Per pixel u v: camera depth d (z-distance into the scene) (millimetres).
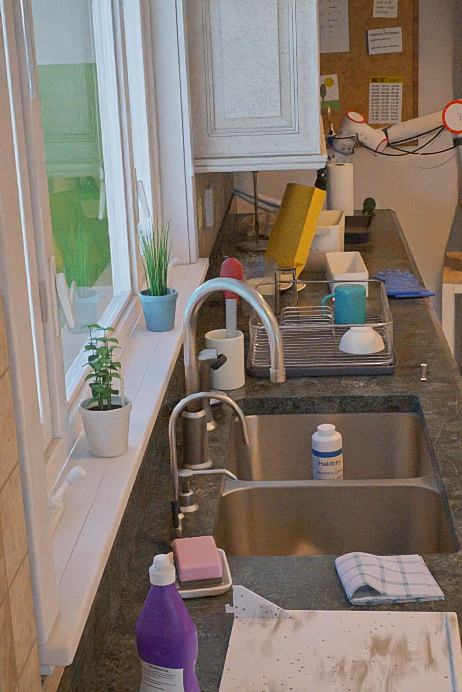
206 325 3210
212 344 2654
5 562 1159
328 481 2265
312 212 3601
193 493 2065
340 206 4424
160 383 2141
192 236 3052
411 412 2611
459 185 5169
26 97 1625
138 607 1749
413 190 5186
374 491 2245
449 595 1745
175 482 1910
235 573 1838
